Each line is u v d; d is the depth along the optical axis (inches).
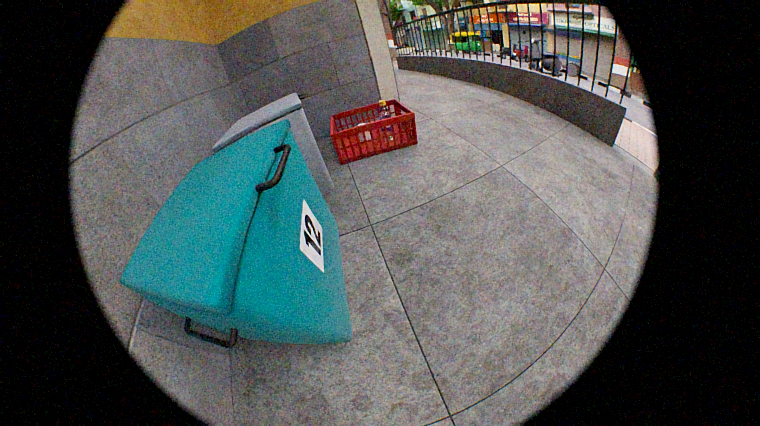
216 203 6.88
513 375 4.67
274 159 11.15
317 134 47.67
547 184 18.32
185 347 5.53
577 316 4.92
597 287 5.15
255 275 5.49
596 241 8.38
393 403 6.14
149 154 10.01
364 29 34.76
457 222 19.65
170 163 13.39
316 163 26.28
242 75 32.90
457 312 11.77
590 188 13.47
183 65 15.57
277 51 32.67
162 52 10.33
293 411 5.45
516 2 24.93
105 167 4.22
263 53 31.77
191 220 6.28
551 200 16.16
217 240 4.86
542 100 36.07
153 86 10.04
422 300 13.85
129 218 6.20
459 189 23.54
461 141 32.55
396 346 10.75
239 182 7.85
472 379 6.08
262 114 23.04
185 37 14.72
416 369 8.49
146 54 7.58
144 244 5.45
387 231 21.43
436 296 13.75
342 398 6.96
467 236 17.78
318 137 48.23
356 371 9.22
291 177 12.93
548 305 7.78
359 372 9.12
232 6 21.61
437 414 4.39
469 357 7.88
